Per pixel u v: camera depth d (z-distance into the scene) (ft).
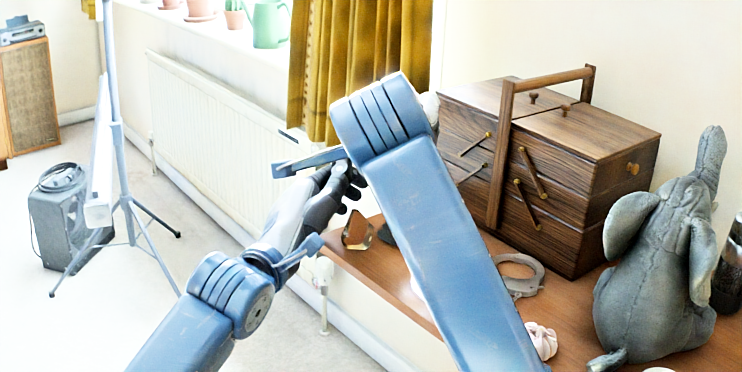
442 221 1.858
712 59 2.860
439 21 4.293
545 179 2.945
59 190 6.682
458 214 1.855
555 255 3.011
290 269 2.588
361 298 6.028
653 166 3.096
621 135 2.958
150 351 2.098
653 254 2.323
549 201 2.959
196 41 7.426
